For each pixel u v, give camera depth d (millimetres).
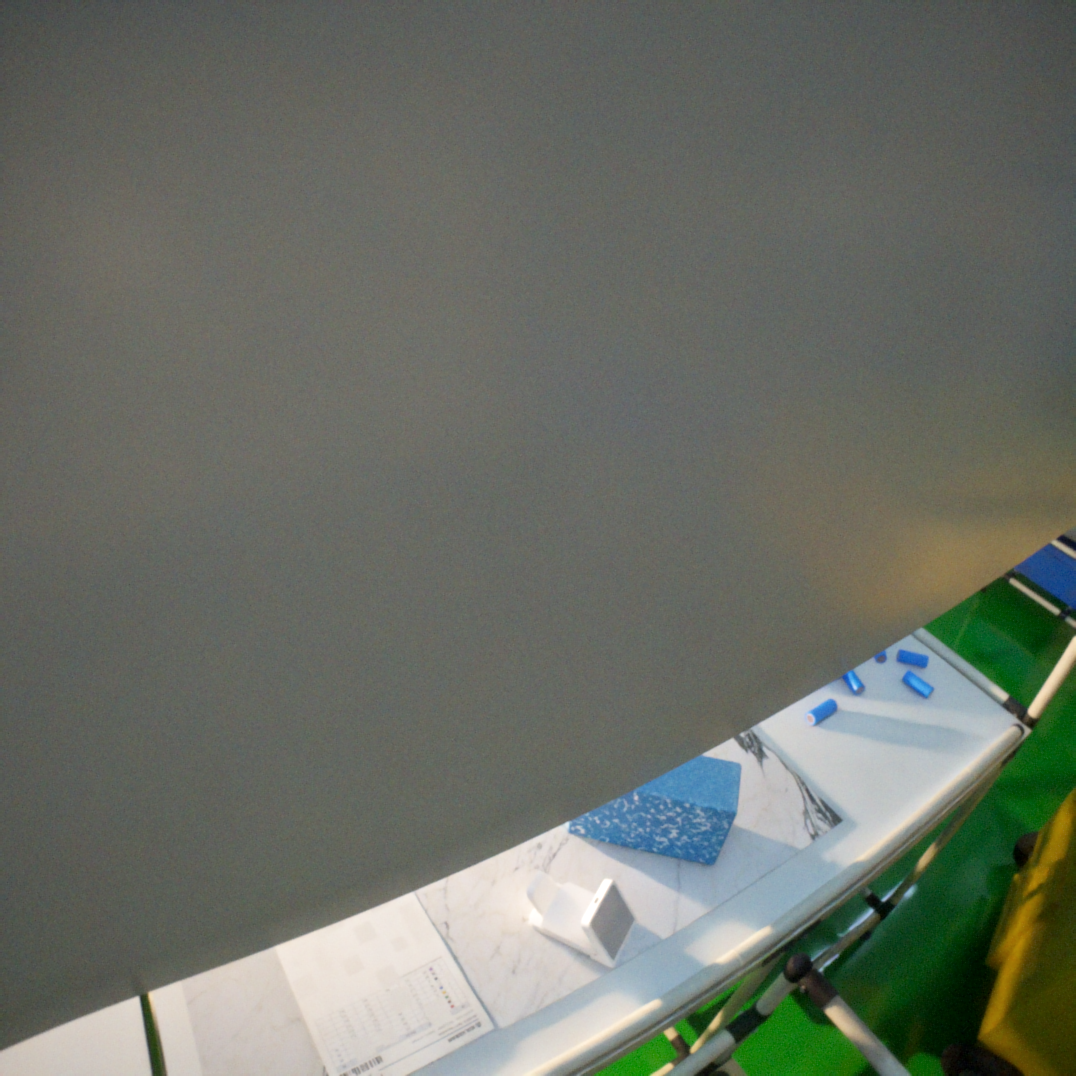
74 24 109
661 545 290
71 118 117
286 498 193
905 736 1180
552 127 171
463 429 211
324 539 207
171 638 197
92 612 179
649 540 284
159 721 210
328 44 134
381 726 264
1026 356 386
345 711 250
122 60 116
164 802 229
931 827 1099
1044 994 1152
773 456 297
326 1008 781
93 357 146
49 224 126
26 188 120
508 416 217
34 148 117
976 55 229
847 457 329
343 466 197
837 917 1808
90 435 155
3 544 156
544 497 243
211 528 186
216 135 134
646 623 315
